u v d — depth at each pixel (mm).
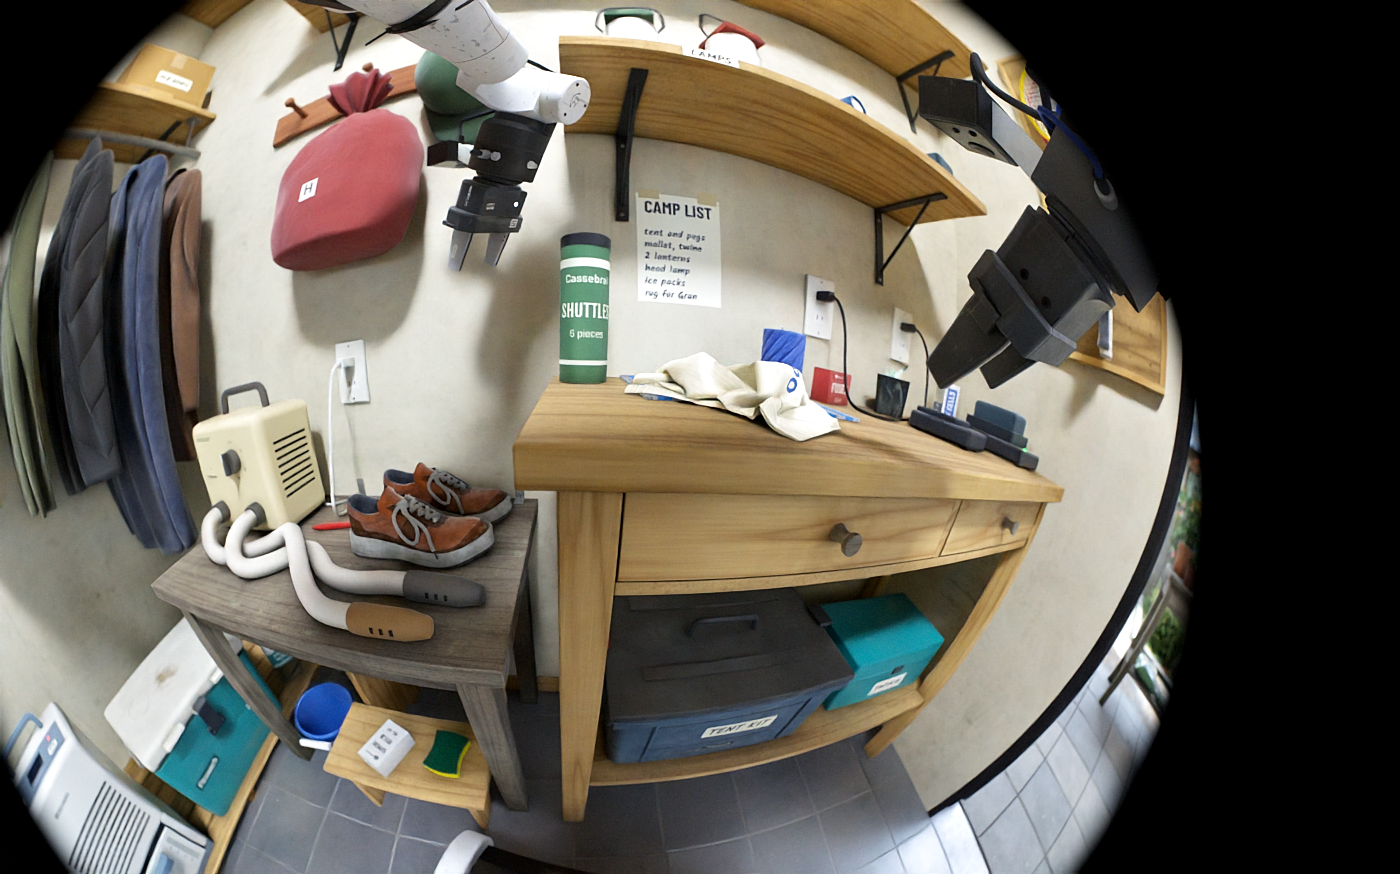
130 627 422
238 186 343
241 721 507
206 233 376
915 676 509
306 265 406
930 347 507
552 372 578
